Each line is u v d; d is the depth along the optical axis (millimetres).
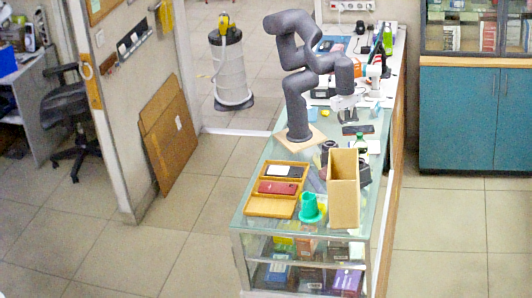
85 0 3135
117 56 3526
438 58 3821
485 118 3901
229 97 5050
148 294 3195
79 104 4187
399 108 3610
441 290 3220
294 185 2556
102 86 3353
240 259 2418
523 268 3325
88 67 3257
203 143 4620
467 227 3682
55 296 3108
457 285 3246
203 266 3424
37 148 4277
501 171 4123
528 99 3806
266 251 2723
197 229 3725
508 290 3180
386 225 2984
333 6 4045
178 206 3932
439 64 3780
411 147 4465
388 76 3422
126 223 3737
